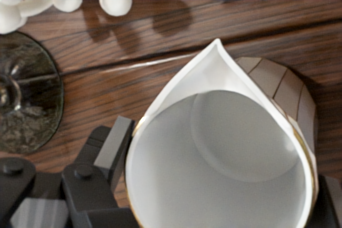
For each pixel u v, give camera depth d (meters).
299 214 0.156
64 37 0.260
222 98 0.236
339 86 0.223
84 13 0.253
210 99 0.238
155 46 0.245
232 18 0.230
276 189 0.214
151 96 0.252
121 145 0.153
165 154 0.199
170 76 0.247
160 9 0.240
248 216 0.196
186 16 0.237
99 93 0.261
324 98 0.226
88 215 0.111
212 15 0.233
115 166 0.142
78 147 0.273
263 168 0.237
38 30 0.263
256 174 0.239
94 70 0.260
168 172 0.198
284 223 0.169
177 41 0.241
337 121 0.227
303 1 0.219
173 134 0.209
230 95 0.234
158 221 0.173
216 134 0.241
